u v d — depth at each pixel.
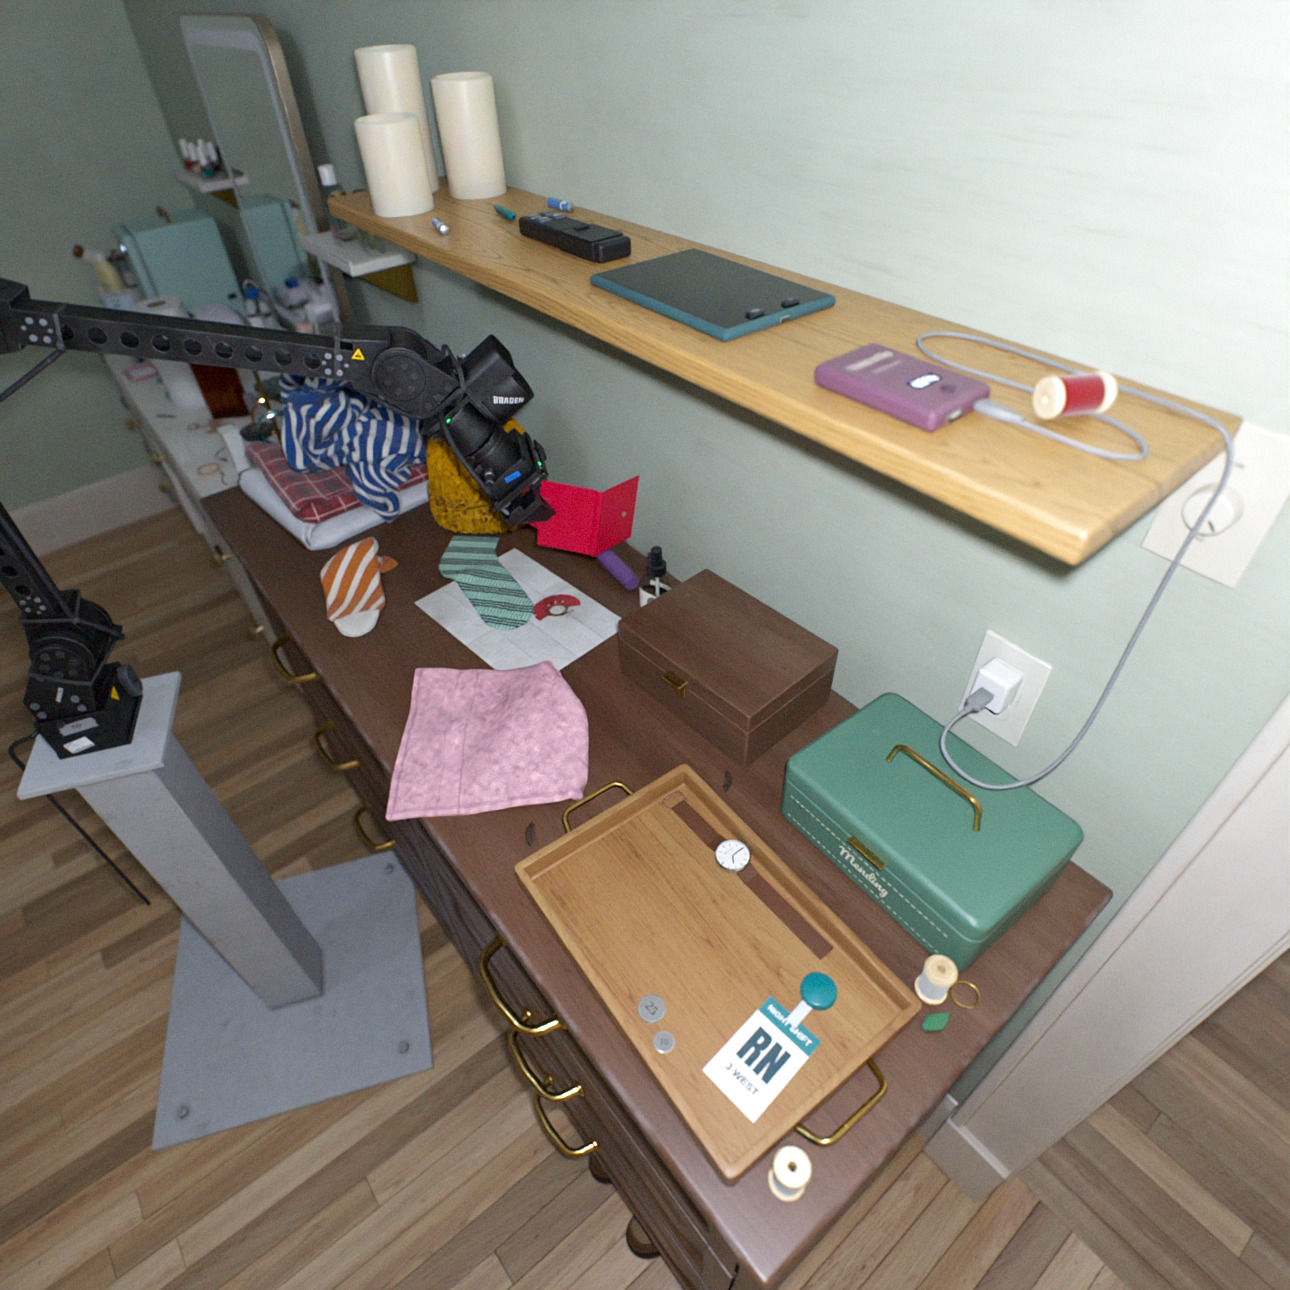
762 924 0.707
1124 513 0.422
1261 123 0.422
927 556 0.760
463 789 0.829
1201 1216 1.213
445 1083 1.409
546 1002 0.837
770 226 0.728
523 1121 1.359
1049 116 0.505
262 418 1.391
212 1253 1.223
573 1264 1.204
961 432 0.486
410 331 0.807
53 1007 1.528
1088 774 0.723
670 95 0.749
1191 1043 1.409
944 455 0.465
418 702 0.922
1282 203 0.431
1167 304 0.501
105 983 1.563
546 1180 1.291
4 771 1.989
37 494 2.630
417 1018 1.486
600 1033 0.646
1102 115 0.481
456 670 0.947
